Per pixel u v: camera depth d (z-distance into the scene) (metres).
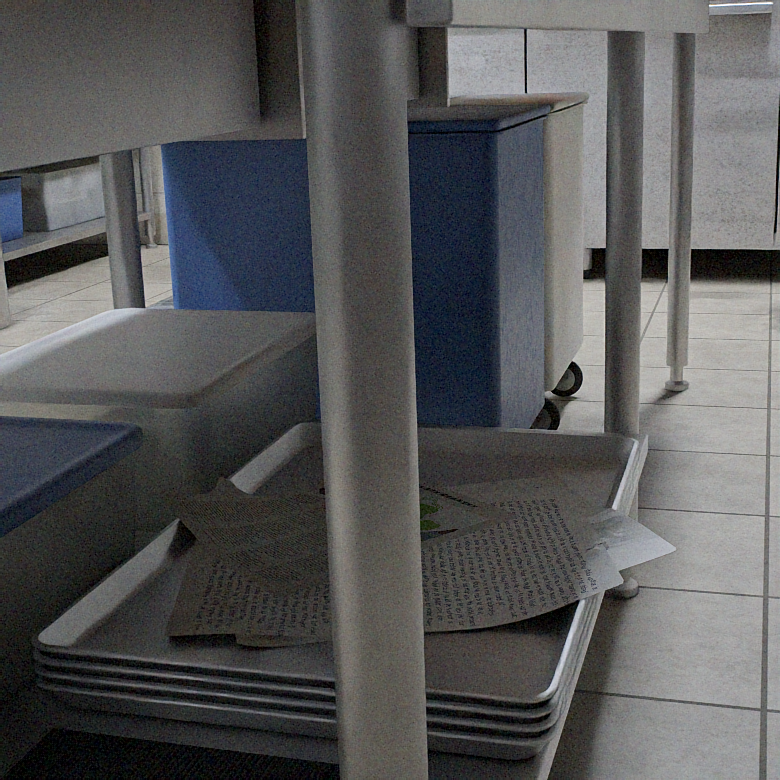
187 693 0.922
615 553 1.068
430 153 1.737
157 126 0.896
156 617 1.046
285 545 1.184
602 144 3.714
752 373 2.748
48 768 0.887
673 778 1.255
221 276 1.871
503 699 0.852
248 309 1.873
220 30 0.992
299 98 1.082
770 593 1.662
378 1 0.511
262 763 0.883
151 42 0.883
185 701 0.927
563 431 1.622
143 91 0.874
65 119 0.779
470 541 1.178
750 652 1.505
